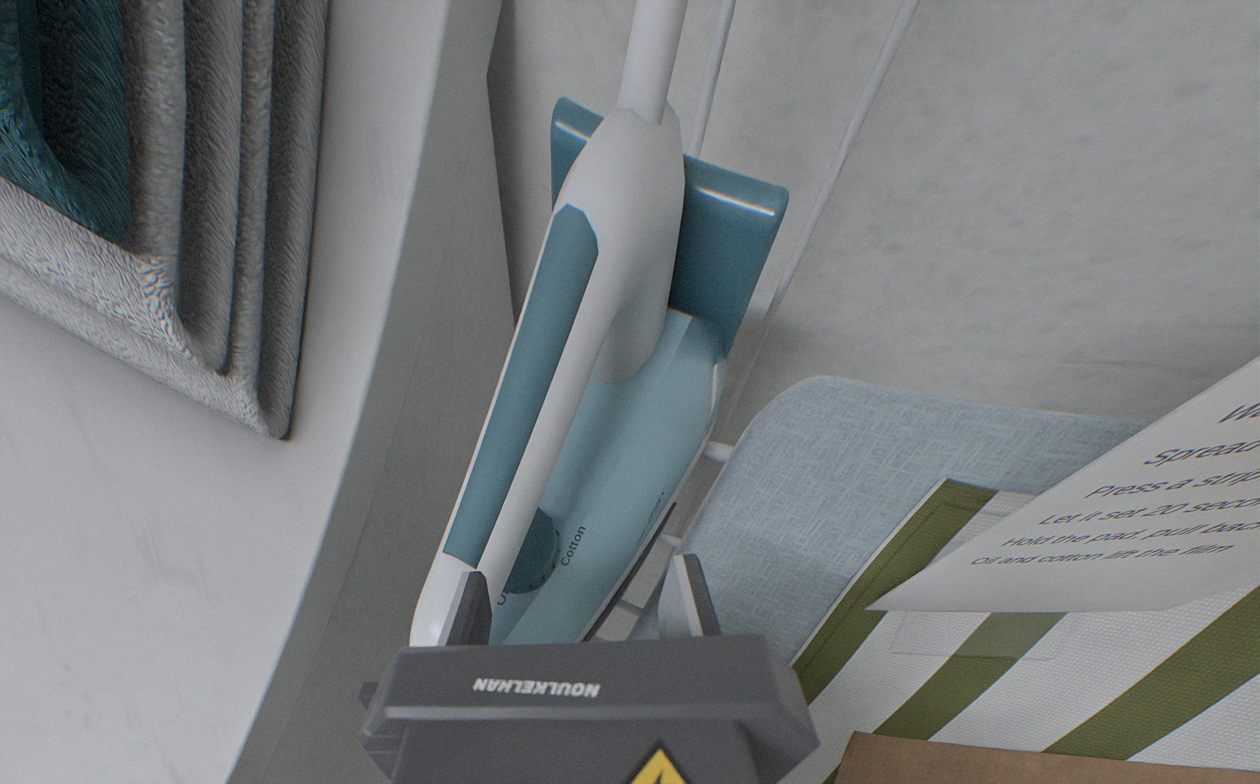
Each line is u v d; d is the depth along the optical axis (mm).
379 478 306
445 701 93
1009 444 234
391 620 417
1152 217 254
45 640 328
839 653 249
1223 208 250
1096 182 250
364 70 258
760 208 176
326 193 266
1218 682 230
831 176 236
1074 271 270
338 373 272
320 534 284
